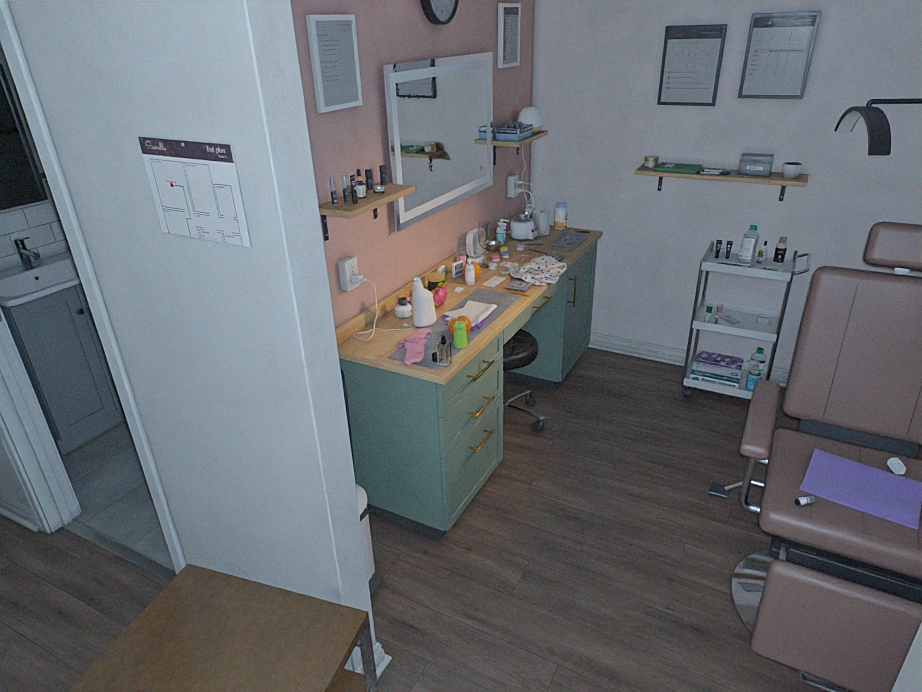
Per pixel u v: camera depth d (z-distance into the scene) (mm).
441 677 2026
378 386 2321
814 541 1830
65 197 1589
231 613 1733
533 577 2375
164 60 1259
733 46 3008
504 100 3255
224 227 1376
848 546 1787
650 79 3234
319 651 1620
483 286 2859
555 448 3082
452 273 2955
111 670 1593
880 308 2043
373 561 2367
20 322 2798
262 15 1151
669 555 2455
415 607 2268
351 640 1646
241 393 1612
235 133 1251
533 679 2012
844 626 1770
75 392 3090
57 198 1608
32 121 1522
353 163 2274
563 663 2058
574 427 3236
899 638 1710
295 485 1671
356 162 2288
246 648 1635
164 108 1315
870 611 1725
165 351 1695
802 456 2090
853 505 1872
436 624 2202
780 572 1814
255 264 1384
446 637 2155
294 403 1526
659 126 3307
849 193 3035
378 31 2256
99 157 1483
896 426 2096
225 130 1261
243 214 1331
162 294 1593
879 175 2950
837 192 3056
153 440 1931
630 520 2630
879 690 1777
